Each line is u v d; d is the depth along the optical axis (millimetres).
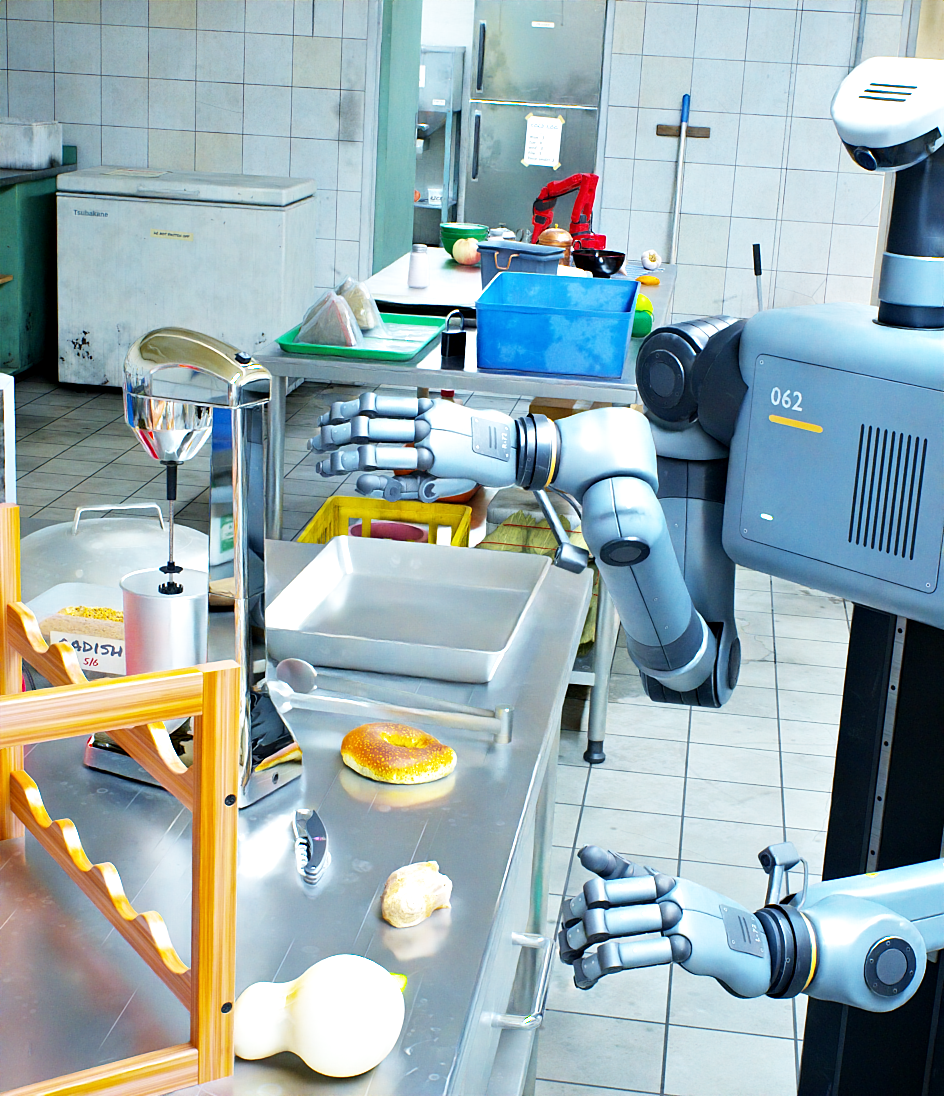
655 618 1637
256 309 6989
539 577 2249
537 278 4115
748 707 4245
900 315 1598
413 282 4744
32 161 7129
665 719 4142
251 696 1615
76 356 7138
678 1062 2767
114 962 1337
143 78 7454
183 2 7351
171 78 7439
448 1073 1220
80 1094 1143
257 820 1584
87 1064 1207
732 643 1816
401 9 7618
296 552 2374
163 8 7368
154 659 1621
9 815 1517
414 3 7982
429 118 10668
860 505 1597
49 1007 1272
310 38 7320
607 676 3826
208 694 1118
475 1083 1389
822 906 1321
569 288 4111
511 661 2013
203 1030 1181
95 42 7442
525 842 1651
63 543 2153
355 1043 1175
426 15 10884
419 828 1586
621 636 4691
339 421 1517
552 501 4381
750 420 1673
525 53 10135
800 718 4195
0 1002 1275
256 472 1575
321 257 7550
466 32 10878
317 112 7394
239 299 6987
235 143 7474
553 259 4514
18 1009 1268
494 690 1923
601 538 1530
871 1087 1931
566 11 10046
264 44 7351
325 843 1519
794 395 1632
